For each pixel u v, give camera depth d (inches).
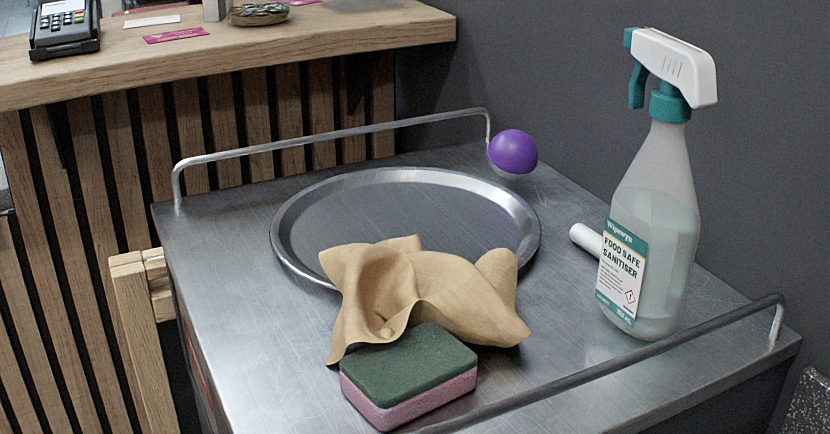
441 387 22.26
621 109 32.59
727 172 27.45
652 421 22.46
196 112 46.97
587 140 35.40
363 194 35.82
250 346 25.39
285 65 48.28
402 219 33.53
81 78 35.98
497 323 24.28
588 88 34.45
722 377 23.46
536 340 25.61
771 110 24.76
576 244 31.50
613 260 25.10
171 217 33.94
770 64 24.32
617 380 23.57
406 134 55.12
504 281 26.96
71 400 52.26
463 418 19.18
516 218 33.41
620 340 25.48
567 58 35.43
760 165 25.80
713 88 21.16
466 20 43.54
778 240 25.65
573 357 24.71
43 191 45.18
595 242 30.11
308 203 34.73
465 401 22.88
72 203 45.71
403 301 25.19
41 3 39.81
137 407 54.25
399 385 21.70
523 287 28.60
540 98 38.31
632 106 24.05
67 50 37.73
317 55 41.20
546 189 36.30
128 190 47.09
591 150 35.28
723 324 22.76
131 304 37.25
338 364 24.55
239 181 50.34
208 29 42.04
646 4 29.53
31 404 50.10
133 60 36.85
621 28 31.34
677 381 23.38
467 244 31.50
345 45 41.67
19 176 43.39
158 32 41.94
